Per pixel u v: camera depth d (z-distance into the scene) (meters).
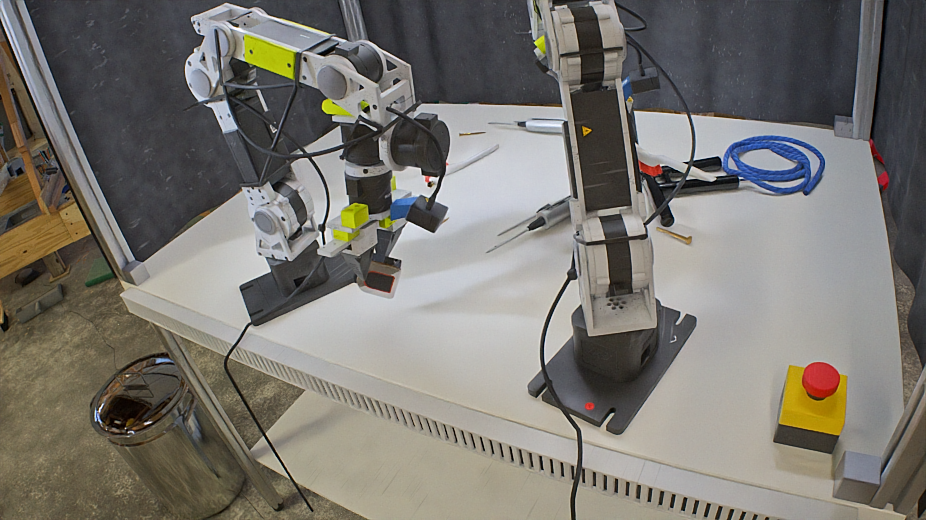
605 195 0.607
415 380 0.726
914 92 0.687
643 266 0.582
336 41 0.681
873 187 0.875
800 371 0.540
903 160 0.745
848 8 0.938
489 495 1.242
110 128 1.043
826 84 1.054
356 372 0.762
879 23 0.877
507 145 1.275
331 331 0.840
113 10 1.006
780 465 0.512
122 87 1.060
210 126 1.255
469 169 1.207
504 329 0.775
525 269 0.879
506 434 0.632
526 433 0.627
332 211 1.165
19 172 5.679
